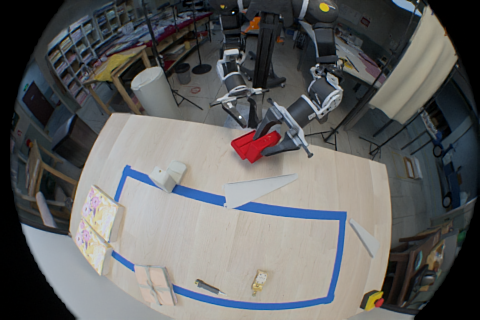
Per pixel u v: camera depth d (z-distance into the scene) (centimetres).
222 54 36.2
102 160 37.7
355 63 107.4
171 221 32.3
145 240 28.5
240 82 34.3
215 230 32.4
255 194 37.0
